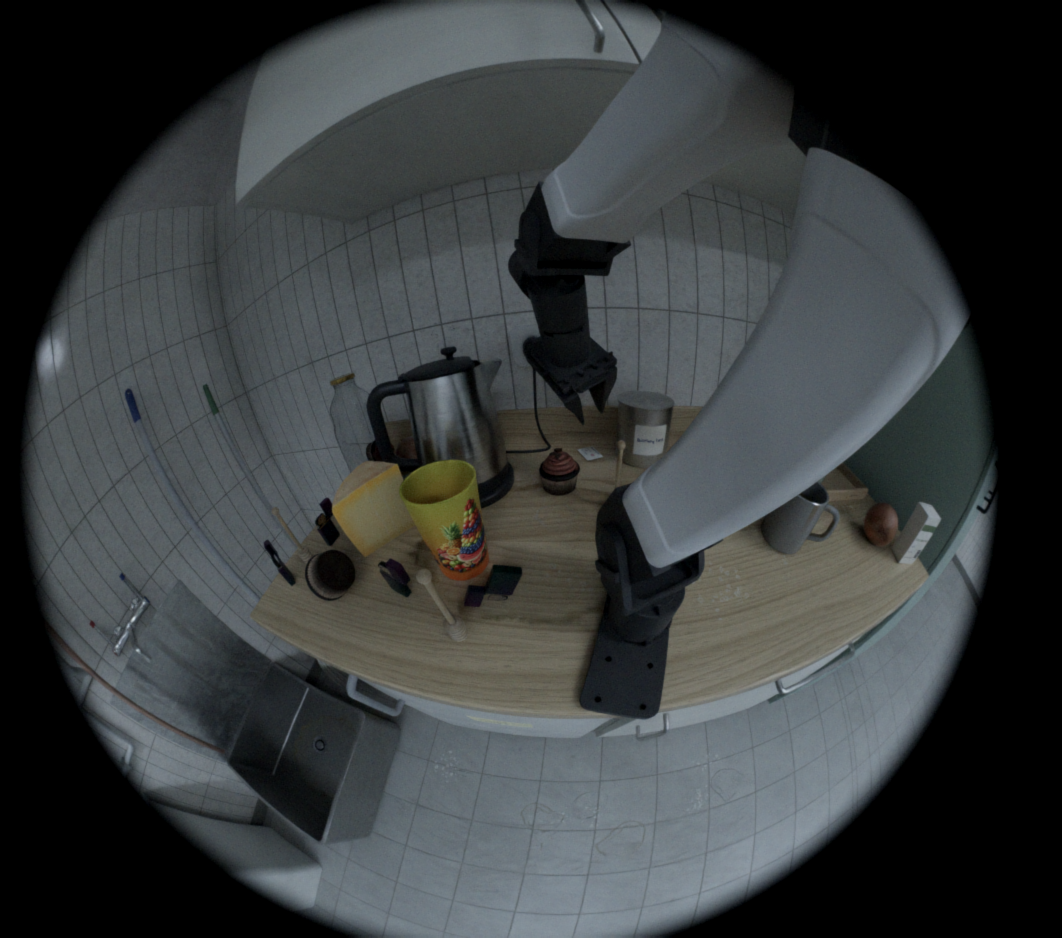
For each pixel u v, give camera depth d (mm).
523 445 586
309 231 391
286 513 889
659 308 438
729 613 211
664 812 314
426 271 460
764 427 67
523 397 595
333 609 282
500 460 429
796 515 216
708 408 93
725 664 168
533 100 116
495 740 678
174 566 376
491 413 397
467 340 539
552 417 594
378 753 524
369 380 616
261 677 574
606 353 298
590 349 300
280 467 854
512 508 418
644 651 200
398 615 277
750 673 149
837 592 160
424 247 429
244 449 695
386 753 558
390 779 516
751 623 191
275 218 350
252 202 147
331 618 270
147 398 292
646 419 410
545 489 438
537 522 385
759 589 219
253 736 395
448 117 139
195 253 289
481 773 567
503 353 546
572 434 603
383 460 427
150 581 275
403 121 127
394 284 479
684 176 62
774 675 134
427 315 515
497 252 427
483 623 263
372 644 244
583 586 286
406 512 391
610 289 438
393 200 349
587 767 546
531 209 157
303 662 808
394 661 227
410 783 514
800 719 347
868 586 132
